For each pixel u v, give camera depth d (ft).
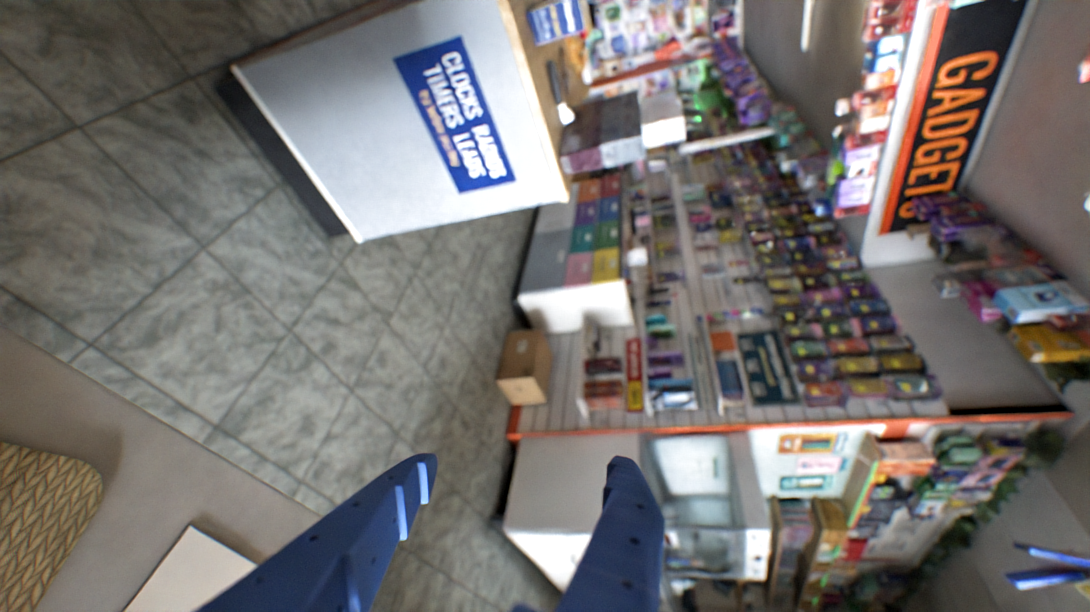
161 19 3.616
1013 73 6.712
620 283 9.393
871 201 8.609
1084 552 6.589
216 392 3.652
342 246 5.269
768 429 7.748
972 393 7.094
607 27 19.950
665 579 8.531
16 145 2.703
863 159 7.789
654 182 14.869
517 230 11.414
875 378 7.343
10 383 0.597
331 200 4.611
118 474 0.695
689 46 18.193
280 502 0.953
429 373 6.689
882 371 7.180
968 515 8.804
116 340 3.054
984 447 6.890
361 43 3.476
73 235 2.906
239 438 3.786
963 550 9.761
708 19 19.199
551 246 11.161
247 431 3.861
